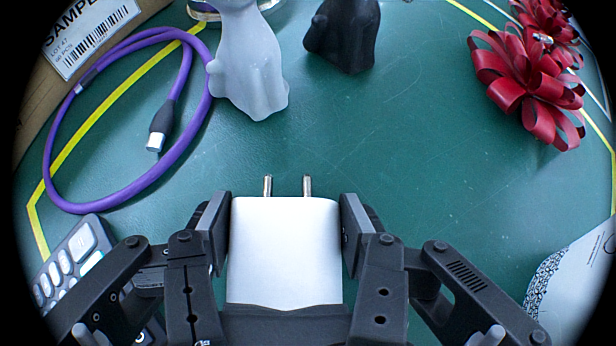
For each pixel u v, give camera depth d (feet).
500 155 0.533
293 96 0.559
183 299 0.169
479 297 0.201
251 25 0.357
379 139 0.529
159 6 0.665
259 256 0.349
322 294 0.336
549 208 0.489
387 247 0.279
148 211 0.456
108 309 0.173
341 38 0.507
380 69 0.601
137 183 0.448
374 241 0.289
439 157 0.521
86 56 0.536
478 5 0.808
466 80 0.612
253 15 0.350
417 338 0.394
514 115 0.584
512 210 0.484
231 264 0.345
